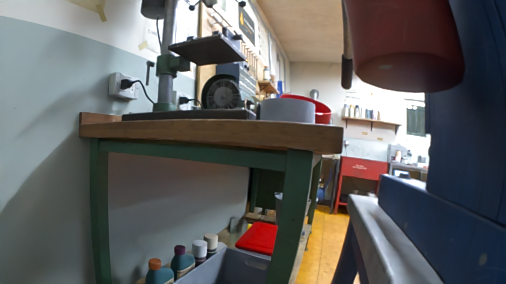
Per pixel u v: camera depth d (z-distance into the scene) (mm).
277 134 336
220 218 1665
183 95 1045
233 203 1838
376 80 88
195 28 1106
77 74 640
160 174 1045
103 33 679
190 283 754
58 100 606
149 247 1048
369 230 137
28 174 565
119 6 700
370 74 84
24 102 521
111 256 861
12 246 534
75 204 709
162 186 1068
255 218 1907
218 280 950
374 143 2782
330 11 1706
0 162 491
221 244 1155
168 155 508
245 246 948
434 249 69
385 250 99
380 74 79
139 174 937
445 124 68
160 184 1055
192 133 431
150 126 493
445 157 70
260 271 858
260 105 434
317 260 1580
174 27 661
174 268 788
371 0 57
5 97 472
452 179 61
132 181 910
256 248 926
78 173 705
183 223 1260
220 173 1556
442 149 73
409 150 2341
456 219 53
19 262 552
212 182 1476
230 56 603
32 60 510
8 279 519
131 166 895
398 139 2501
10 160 515
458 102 52
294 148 323
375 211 188
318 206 3338
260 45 2036
